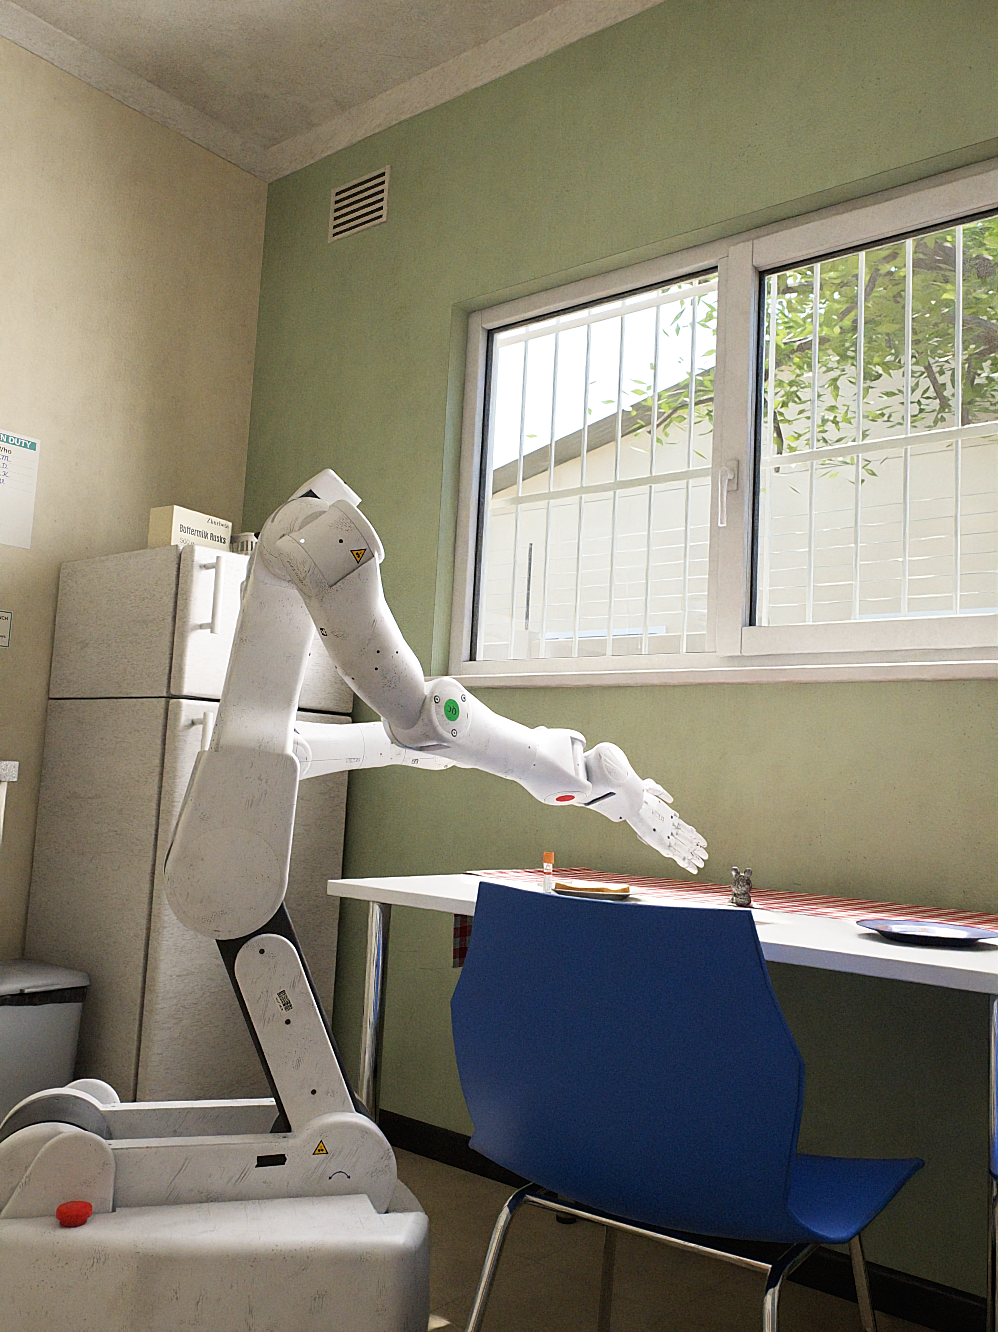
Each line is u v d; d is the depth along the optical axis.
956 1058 2.036
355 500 1.610
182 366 3.403
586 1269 2.174
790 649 2.378
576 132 2.864
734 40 2.593
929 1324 2.001
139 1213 1.368
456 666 2.999
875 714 2.203
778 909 1.885
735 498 2.502
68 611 3.009
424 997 2.851
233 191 3.568
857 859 2.193
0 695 2.943
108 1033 2.673
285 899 2.869
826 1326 1.989
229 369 3.536
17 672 2.980
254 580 1.518
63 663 2.994
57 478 3.082
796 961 1.447
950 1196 2.016
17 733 2.975
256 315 3.624
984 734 2.070
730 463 2.509
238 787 1.481
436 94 3.189
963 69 2.241
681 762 2.463
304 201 3.543
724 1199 1.140
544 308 2.952
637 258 2.754
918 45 2.307
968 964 1.352
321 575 1.362
